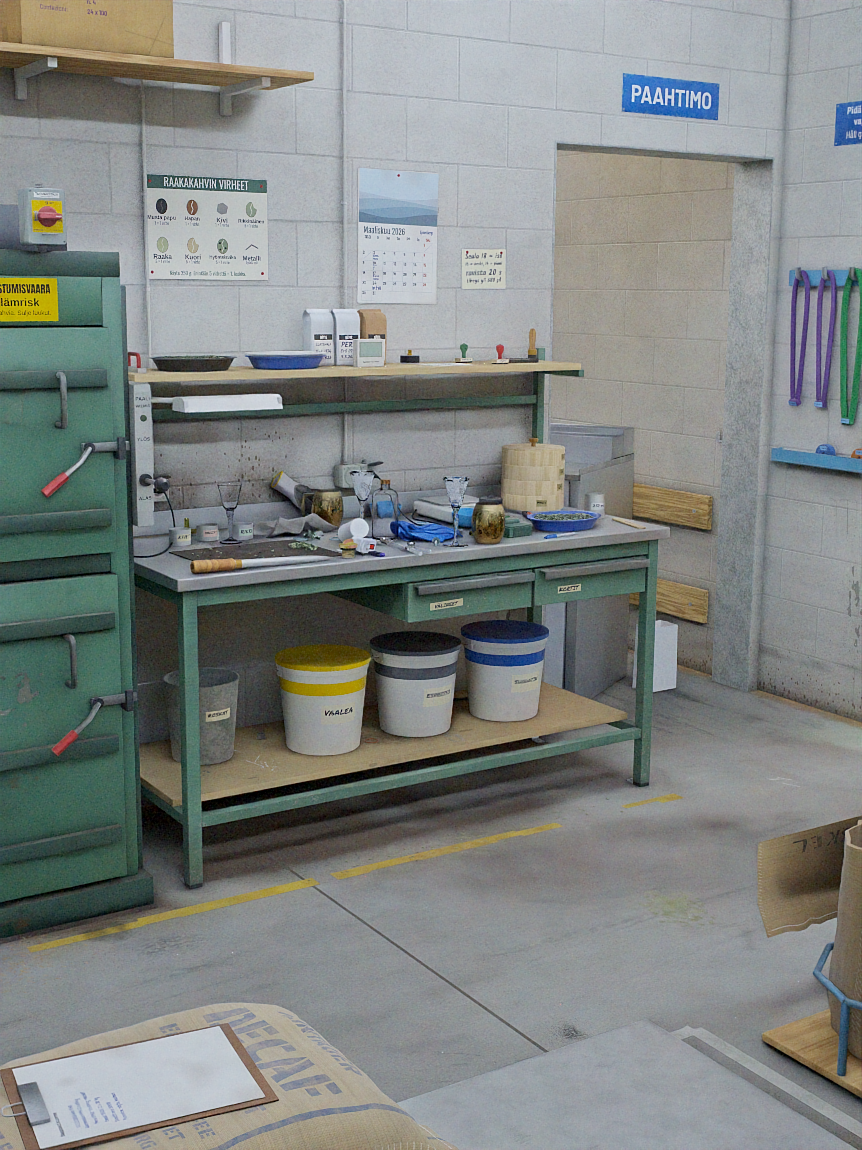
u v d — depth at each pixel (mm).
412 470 4951
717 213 5960
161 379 4097
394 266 4782
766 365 5764
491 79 4873
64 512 3564
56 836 3702
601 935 3719
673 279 6212
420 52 4713
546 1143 2638
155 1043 2121
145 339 4367
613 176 6470
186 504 4524
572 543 4474
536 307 5120
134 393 3661
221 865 4148
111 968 3517
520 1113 2734
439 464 5006
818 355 5540
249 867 4136
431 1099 2778
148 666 4542
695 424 6182
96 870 3783
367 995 3393
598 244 6598
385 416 4859
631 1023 3273
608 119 5158
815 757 5155
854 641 5567
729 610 6034
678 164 6122
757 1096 2798
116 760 3764
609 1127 2690
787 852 3165
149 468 3714
